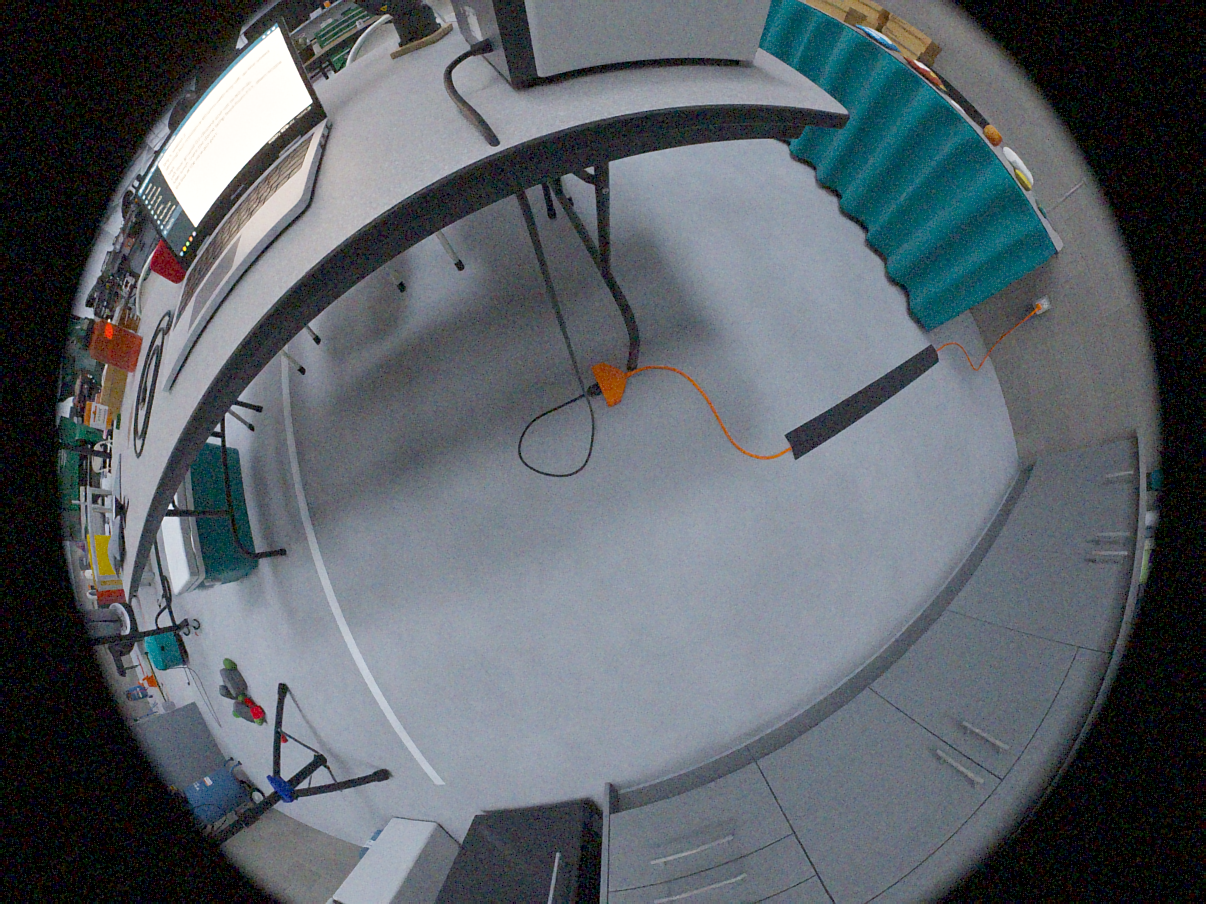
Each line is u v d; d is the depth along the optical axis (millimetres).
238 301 139
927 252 675
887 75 336
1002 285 449
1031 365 635
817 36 413
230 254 133
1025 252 300
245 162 119
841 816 295
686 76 154
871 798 290
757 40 126
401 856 437
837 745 504
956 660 446
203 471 646
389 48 208
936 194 526
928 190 539
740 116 159
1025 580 400
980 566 637
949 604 686
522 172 189
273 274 139
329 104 182
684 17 106
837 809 320
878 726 471
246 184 142
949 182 448
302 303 152
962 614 558
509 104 150
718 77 155
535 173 195
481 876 373
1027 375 676
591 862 468
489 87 156
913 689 490
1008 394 832
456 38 187
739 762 680
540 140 145
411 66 178
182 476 182
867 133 612
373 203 141
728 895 221
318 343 922
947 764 216
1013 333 694
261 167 142
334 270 150
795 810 384
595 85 152
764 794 480
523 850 497
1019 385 744
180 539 448
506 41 105
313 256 138
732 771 656
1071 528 293
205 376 133
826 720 610
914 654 595
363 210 141
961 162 350
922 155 480
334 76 214
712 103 148
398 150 148
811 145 879
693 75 155
